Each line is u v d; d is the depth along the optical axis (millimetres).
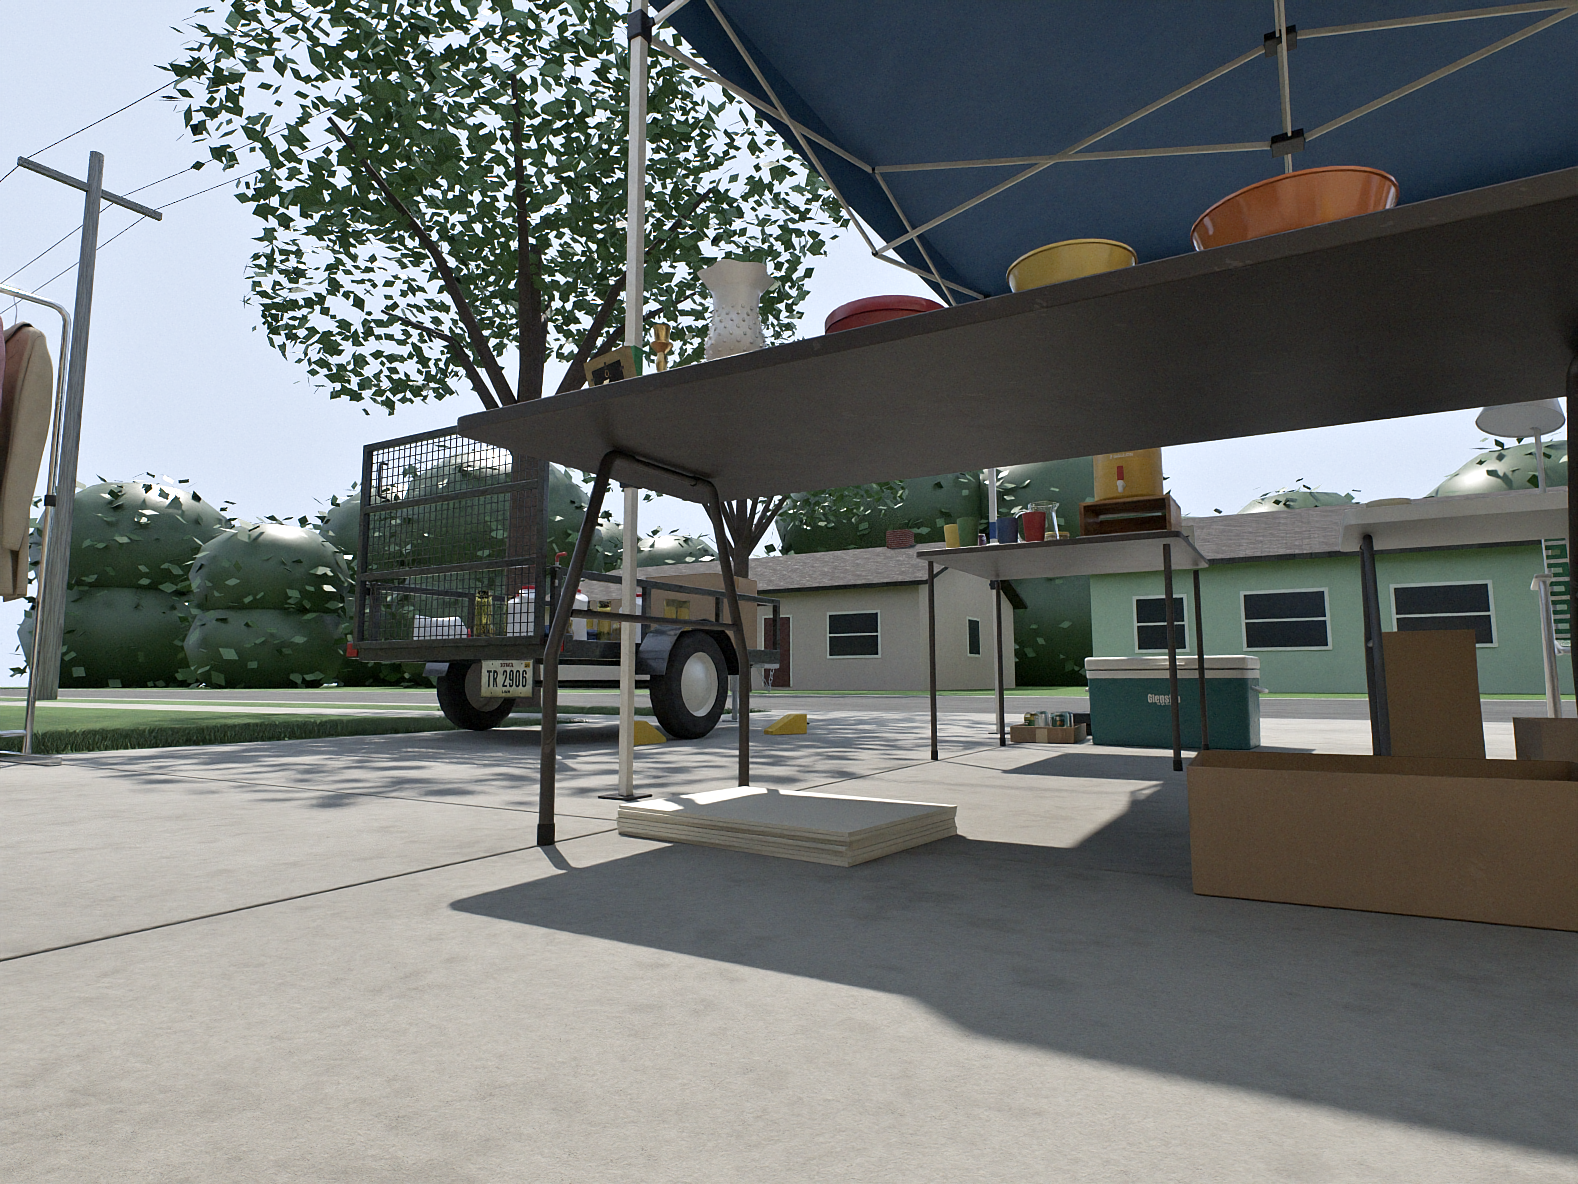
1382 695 2447
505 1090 594
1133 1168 498
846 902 1095
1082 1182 484
